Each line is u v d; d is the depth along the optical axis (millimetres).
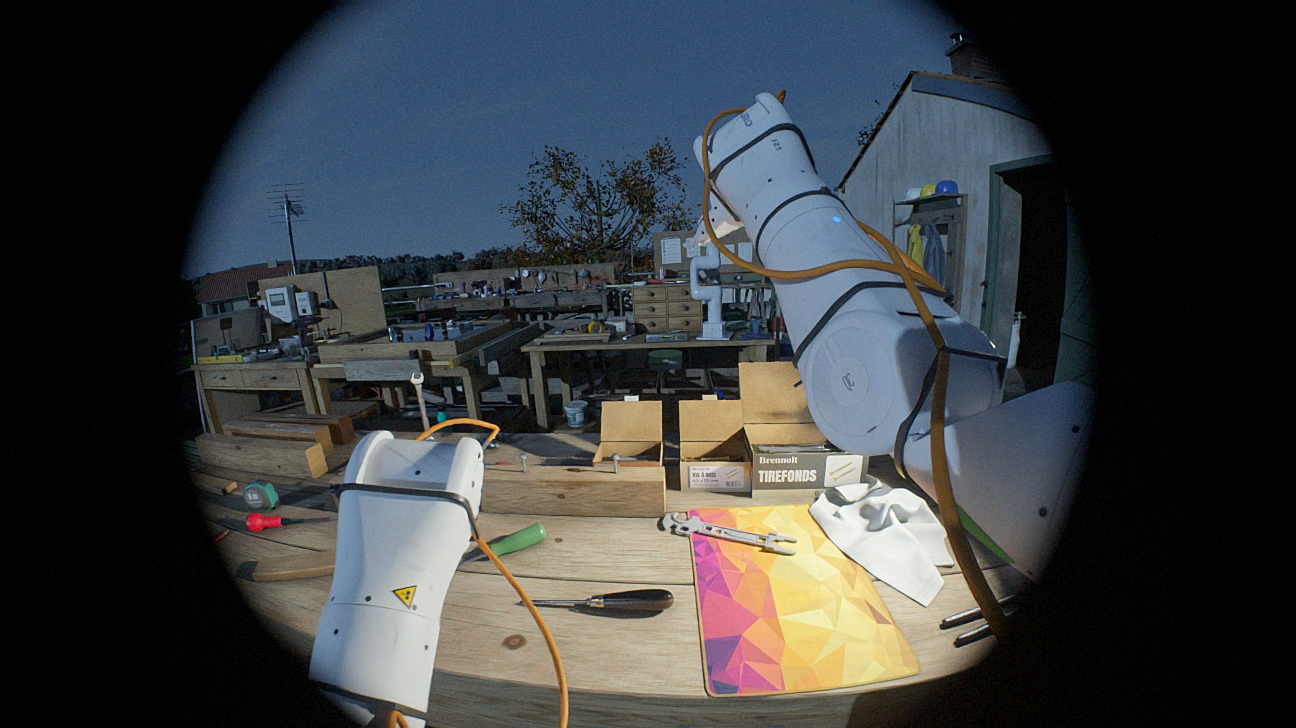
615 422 918
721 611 522
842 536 641
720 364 4868
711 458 858
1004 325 3448
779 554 621
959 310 3562
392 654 211
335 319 3115
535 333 2925
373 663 201
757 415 892
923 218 3987
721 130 405
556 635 498
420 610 242
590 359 4830
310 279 3056
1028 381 3571
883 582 540
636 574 603
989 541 156
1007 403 157
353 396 3615
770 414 889
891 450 211
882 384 209
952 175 3701
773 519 709
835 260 259
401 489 281
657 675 437
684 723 444
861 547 596
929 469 184
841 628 474
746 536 662
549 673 443
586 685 428
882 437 207
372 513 266
